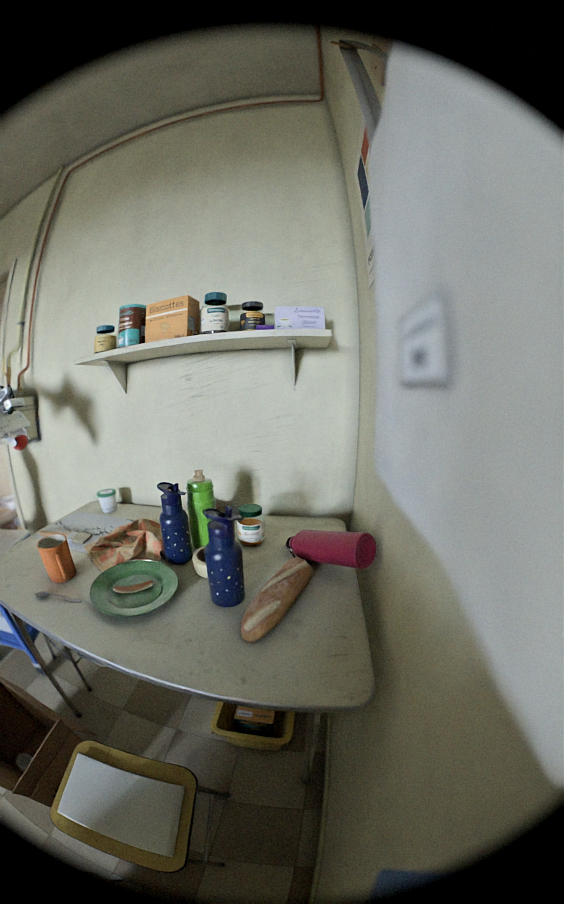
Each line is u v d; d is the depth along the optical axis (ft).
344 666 1.145
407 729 0.678
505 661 0.186
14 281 2.728
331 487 2.913
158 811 0.632
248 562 2.136
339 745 1.635
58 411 3.176
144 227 2.379
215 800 1.360
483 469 0.286
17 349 2.916
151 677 1.036
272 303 2.513
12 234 2.443
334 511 2.976
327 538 1.875
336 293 2.398
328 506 2.971
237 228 2.307
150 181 2.146
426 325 0.416
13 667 2.299
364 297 2.049
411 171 0.294
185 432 2.983
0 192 1.480
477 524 0.295
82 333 2.842
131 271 2.563
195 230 2.354
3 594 1.293
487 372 0.259
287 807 1.307
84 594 1.559
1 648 2.522
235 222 2.286
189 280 2.537
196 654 1.227
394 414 0.686
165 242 2.426
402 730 0.713
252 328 2.242
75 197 2.227
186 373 2.815
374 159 0.454
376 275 0.755
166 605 1.591
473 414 0.310
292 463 2.907
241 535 2.362
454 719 0.442
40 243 2.502
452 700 0.497
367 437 2.242
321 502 2.970
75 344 2.893
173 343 2.186
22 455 3.511
